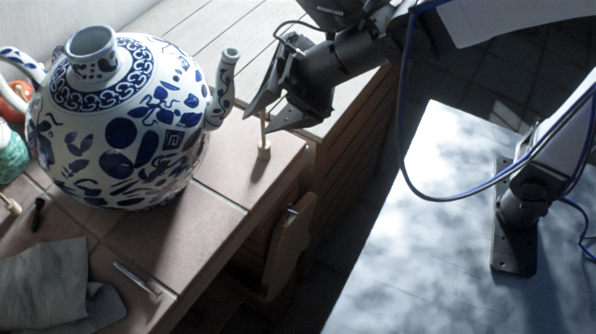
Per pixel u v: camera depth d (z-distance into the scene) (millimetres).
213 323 881
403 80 359
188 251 543
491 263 527
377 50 433
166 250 543
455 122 680
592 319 476
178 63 473
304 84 499
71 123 407
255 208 595
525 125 1807
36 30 719
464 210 584
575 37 2259
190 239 553
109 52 403
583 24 2363
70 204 579
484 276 525
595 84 336
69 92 416
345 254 1451
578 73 2050
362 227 1512
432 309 501
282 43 484
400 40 393
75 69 403
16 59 406
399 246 553
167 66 459
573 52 2162
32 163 622
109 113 413
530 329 477
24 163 610
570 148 409
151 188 465
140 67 441
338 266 1425
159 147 436
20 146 601
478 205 589
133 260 533
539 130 459
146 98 429
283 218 716
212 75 820
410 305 505
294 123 540
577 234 556
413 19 358
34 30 714
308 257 1228
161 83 444
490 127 676
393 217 578
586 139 363
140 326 481
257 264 854
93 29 417
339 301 509
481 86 1947
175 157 456
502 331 479
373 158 1445
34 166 618
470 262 537
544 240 553
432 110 695
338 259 1440
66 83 422
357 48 443
